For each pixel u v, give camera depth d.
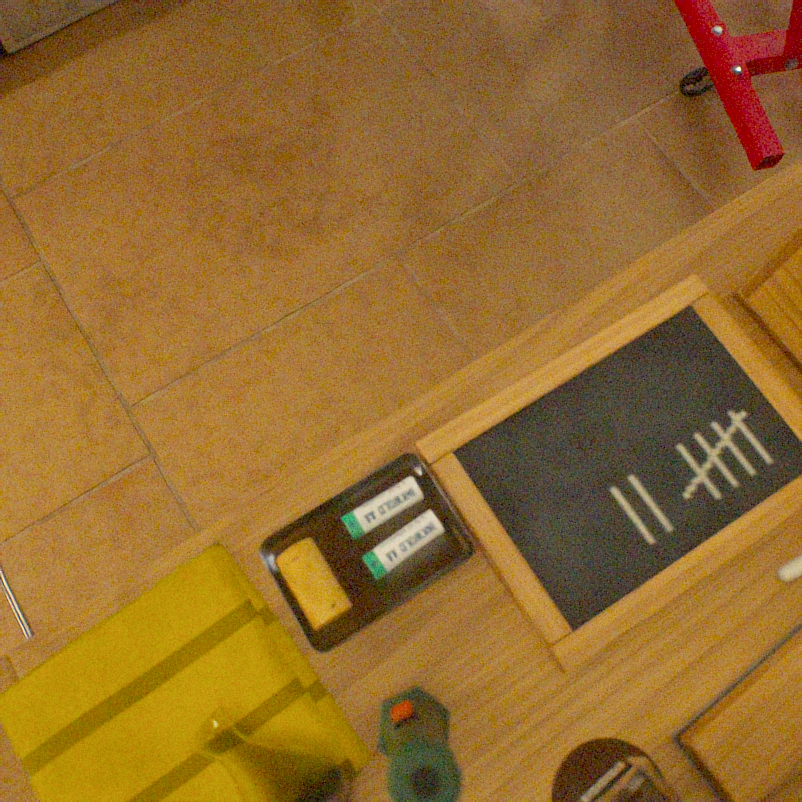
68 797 0.374
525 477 0.426
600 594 0.406
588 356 0.446
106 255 1.448
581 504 0.421
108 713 0.386
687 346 0.451
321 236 1.461
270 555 0.419
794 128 1.542
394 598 0.412
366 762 0.386
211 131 1.537
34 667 0.402
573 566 0.411
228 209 1.479
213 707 0.391
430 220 1.472
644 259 0.479
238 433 1.336
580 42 1.609
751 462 0.429
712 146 1.526
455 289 1.425
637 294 0.471
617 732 0.392
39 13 1.555
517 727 0.393
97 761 0.377
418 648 0.405
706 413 0.438
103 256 1.447
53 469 1.316
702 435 0.434
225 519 0.427
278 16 1.631
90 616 0.411
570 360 0.446
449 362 1.379
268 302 1.417
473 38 1.611
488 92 1.567
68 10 1.589
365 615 0.410
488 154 1.519
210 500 1.299
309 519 0.422
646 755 0.384
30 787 0.383
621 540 0.415
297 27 1.621
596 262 1.443
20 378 1.369
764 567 0.419
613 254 1.448
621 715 0.395
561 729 0.393
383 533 0.423
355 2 1.643
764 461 0.429
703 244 0.482
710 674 0.401
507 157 1.517
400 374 1.372
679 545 0.414
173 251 1.450
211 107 1.555
